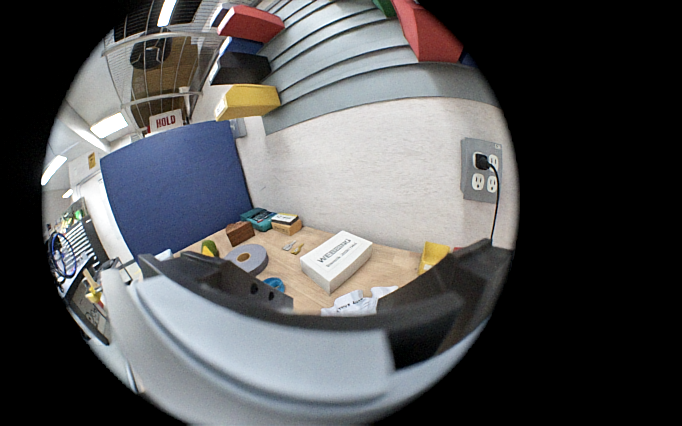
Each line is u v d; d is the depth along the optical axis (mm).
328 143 376
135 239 431
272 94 395
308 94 346
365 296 215
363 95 244
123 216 390
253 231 556
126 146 367
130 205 415
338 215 442
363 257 286
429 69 92
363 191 350
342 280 261
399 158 248
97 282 562
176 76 617
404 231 286
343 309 195
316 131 388
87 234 953
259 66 346
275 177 611
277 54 329
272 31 260
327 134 367
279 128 483
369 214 357
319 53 254
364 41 158
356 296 200
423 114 164
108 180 323
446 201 179
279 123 473
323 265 280
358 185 356
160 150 488
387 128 243
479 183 79
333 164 391
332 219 466
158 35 167
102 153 1238
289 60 319
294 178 530
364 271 275
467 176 104
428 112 152
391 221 310
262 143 590
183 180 581
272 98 397
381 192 311
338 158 372
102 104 545
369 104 248
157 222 509
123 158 367
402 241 296
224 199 727
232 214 763
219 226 719
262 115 494
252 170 729
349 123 307
